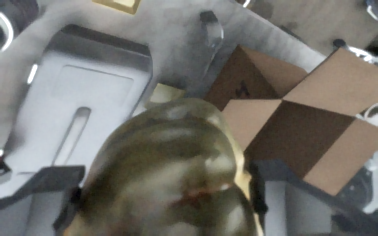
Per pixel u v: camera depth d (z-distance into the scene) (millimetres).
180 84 554
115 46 399
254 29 555
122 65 365
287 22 1790
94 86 351
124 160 79
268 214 74
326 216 65
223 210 68
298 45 637
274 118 711
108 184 74
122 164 78
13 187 384
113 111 387
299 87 382
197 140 81
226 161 79
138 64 389
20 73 413
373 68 399
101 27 426
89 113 365
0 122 442
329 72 374
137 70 376
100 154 95
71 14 397
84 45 356
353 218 61
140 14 440
